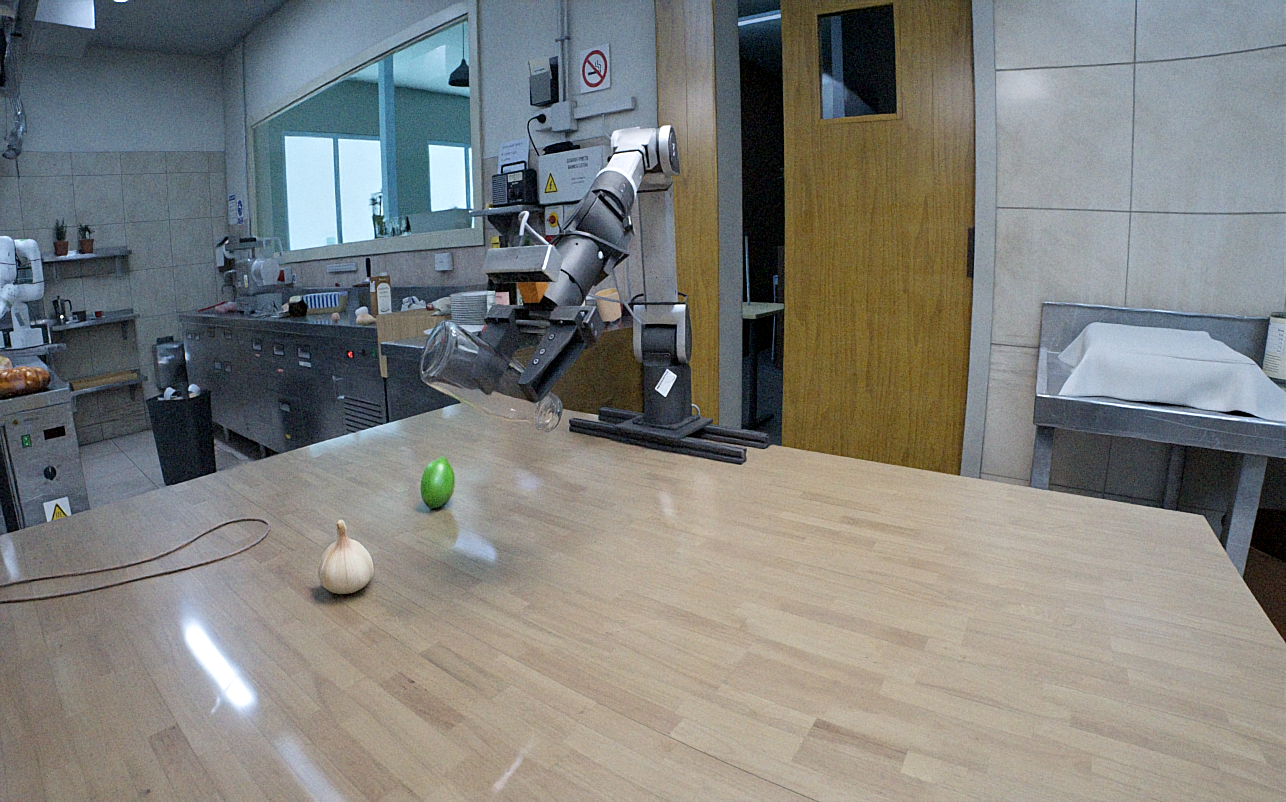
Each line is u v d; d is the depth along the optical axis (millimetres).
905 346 2082
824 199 2176
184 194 5055
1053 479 1750
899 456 2153
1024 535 673
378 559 696
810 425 2353
